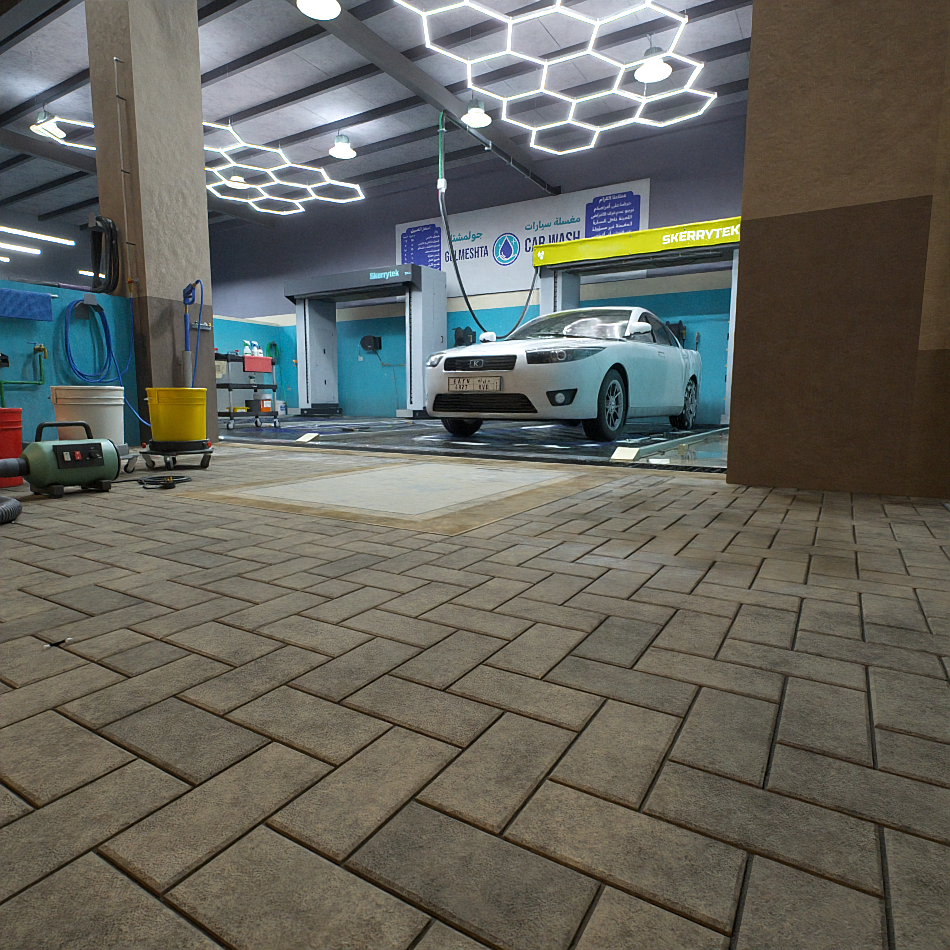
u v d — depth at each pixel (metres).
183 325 5.039
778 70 2.578
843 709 0.770
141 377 4.919
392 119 9.518
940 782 0.625
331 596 1.205
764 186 2.651
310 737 0.702
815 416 2.644
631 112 9.087
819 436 2.644
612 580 1.318
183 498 2.376
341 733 0.710
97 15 4.705
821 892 0.483
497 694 0.805
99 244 4.939
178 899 0.475
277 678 0.848
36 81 8.419
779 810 0.579
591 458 3.986
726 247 7.977
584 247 8.905
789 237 2.623
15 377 4.237
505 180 11.069
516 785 0.615
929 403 2.432
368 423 9.117
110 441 2.579
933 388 2.420
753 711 0.764
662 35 7.299
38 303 4.233
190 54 4.930
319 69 8.088
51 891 0.482
